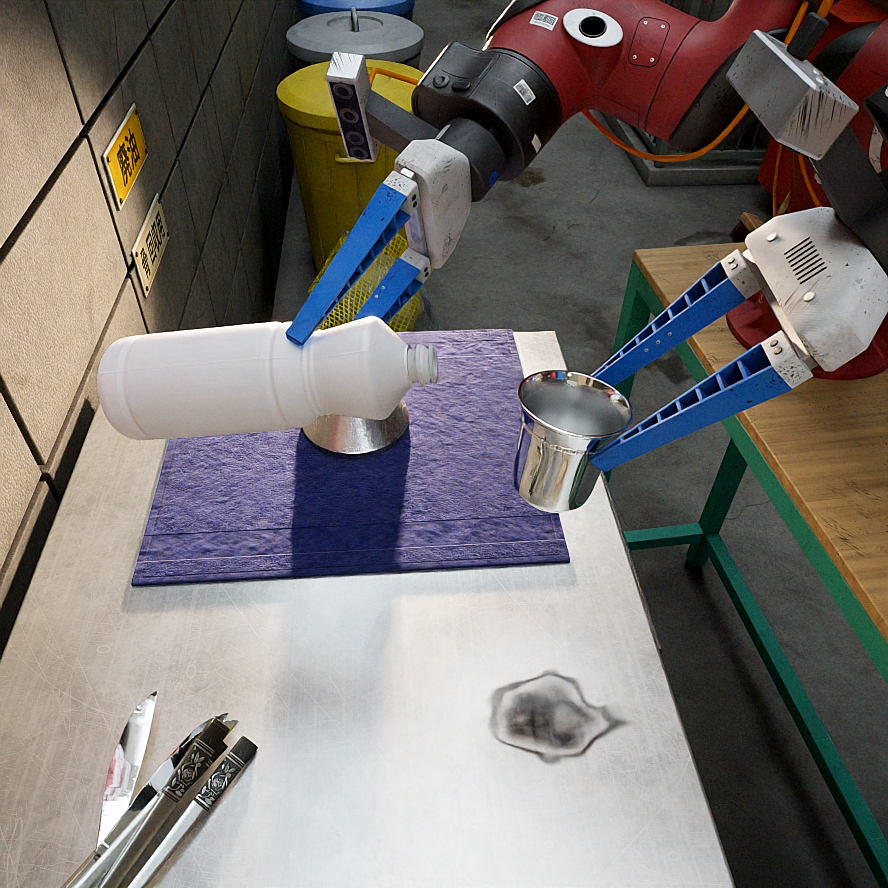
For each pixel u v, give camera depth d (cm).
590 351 229.1
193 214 145.1
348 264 49.7
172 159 132.0
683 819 54.5
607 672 62.9
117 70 105.8
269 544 71.7
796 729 143.1
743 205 301.6
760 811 132.1
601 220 290.5
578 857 52.6
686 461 195.2
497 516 74.7
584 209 296.9
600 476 79.5
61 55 87.9
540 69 55.3
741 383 40.2
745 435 86.2
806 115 31.7
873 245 37.9
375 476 78.4
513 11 56.5
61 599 67.3
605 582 69.6
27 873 51.3
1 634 68.3
